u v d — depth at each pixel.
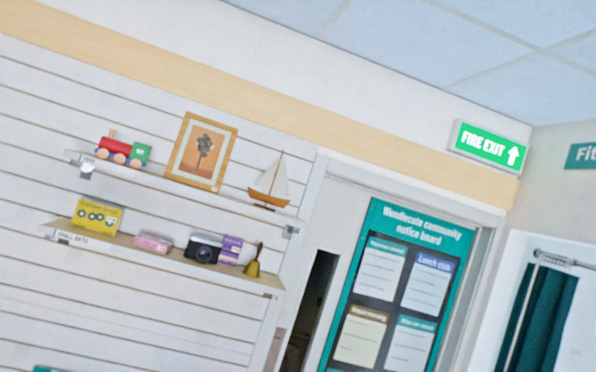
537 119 1.679
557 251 1.825
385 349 1.779
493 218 1.738
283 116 1.534
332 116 1.571
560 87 1.337
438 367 1.812
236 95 1.497
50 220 1.400
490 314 1.701
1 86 1.359
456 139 1.660
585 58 1.120
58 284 1.411
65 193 1.406
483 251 1.772
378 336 1.769
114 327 1.452
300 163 1.565
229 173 1.513
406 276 1.787
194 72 1.466
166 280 1.482
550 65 1.220
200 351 1.514
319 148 1.596
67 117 1.400
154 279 1.473
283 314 1.697
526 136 1.775
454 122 1.693
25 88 1.372
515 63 1.263
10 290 1.383
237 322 1.537
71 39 1.384
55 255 1.407
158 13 1.464
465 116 1.714
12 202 1.386
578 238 1.386
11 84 1.363
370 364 1.766
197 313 1.507
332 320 1.732
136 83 1.440
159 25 1.466
